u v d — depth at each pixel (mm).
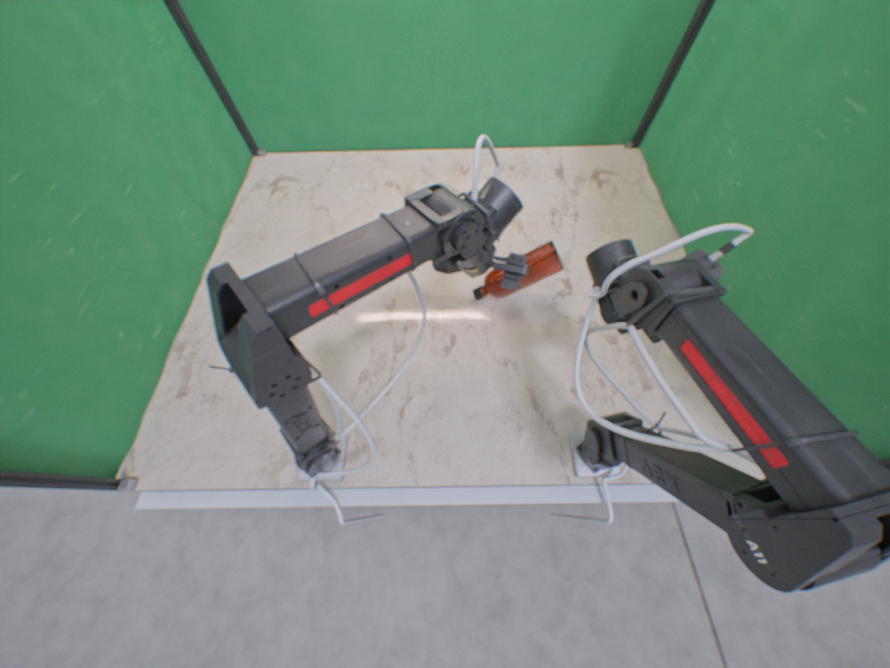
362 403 688
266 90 930
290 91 934
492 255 529
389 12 785
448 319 781
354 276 303
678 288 340
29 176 501
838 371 529
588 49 852
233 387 709
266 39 828
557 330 763
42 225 517
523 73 903
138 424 669
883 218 474
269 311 265
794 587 249
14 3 487
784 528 247
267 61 869
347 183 1015
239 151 1012
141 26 690
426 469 626
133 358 661
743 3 687
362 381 711
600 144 1084
